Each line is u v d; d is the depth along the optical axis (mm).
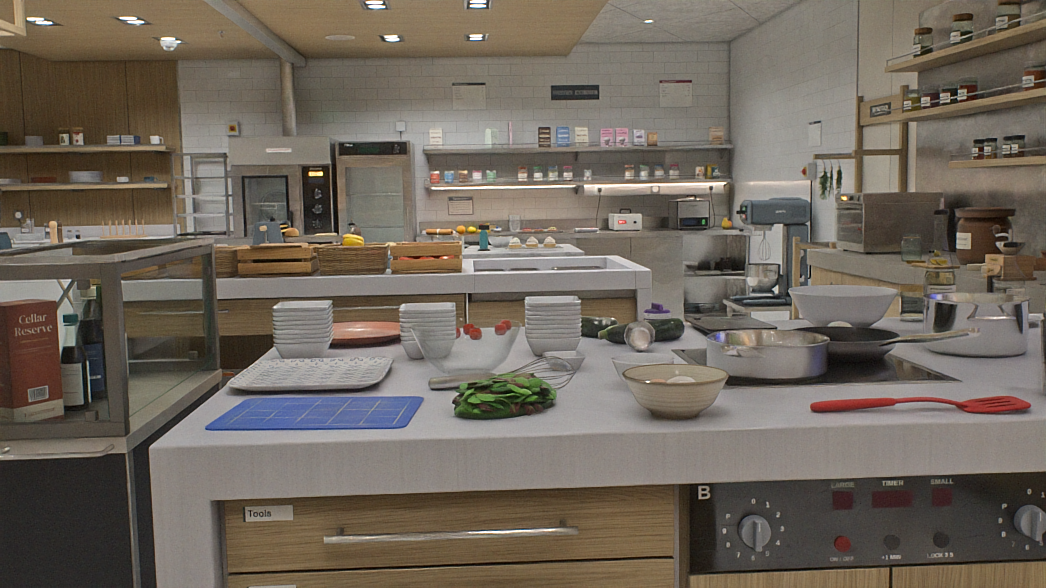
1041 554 1493
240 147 8131
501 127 9007
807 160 7068
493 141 8787
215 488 1381
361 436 1406
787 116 7483
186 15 6654
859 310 2256
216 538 1414
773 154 7845
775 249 7852
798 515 1465
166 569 1389
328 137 8163
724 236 9180
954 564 1490
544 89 8995
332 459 1387
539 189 9083
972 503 1479
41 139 8657
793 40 7306
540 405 1535
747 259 8568
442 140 8779
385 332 2396
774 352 1705
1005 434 1440
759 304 6850
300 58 8592
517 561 1449
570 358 1873
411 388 1745
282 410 1571
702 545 1462
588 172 8863
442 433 1415
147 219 8909
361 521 1428
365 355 2110
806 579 1476
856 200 4925
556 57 8972
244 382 1772
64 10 6421
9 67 8709
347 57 8838
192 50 8247
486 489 1404
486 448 1398
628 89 9038
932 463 1438
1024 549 1491
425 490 1399
